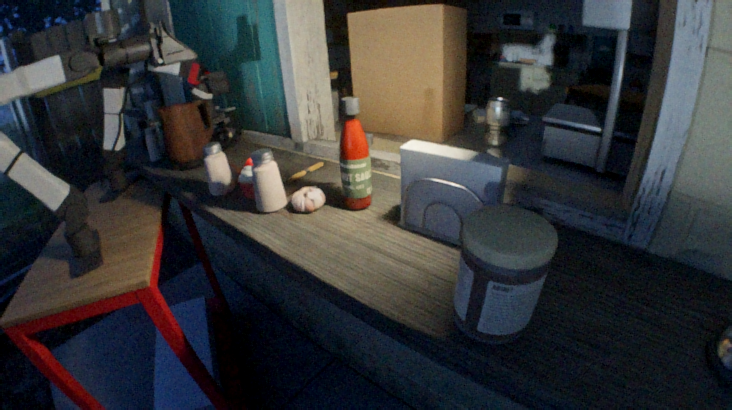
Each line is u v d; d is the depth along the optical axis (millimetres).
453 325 328
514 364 276
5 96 380
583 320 308
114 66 525
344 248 465
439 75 758
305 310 1299
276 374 1255
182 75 809
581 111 738
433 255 436
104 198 853
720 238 305
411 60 784
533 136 880
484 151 778
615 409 213
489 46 4308
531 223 276
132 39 518
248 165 610
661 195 353
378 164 693
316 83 796
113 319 1520
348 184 530
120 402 1084
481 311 284
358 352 1163
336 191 628
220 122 959
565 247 423
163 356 1045
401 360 992
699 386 202
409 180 463
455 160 402
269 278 1408
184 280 1816
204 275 1852
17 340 431
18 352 1234
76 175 1991
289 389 1192
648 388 220
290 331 1462
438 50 727
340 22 3232
